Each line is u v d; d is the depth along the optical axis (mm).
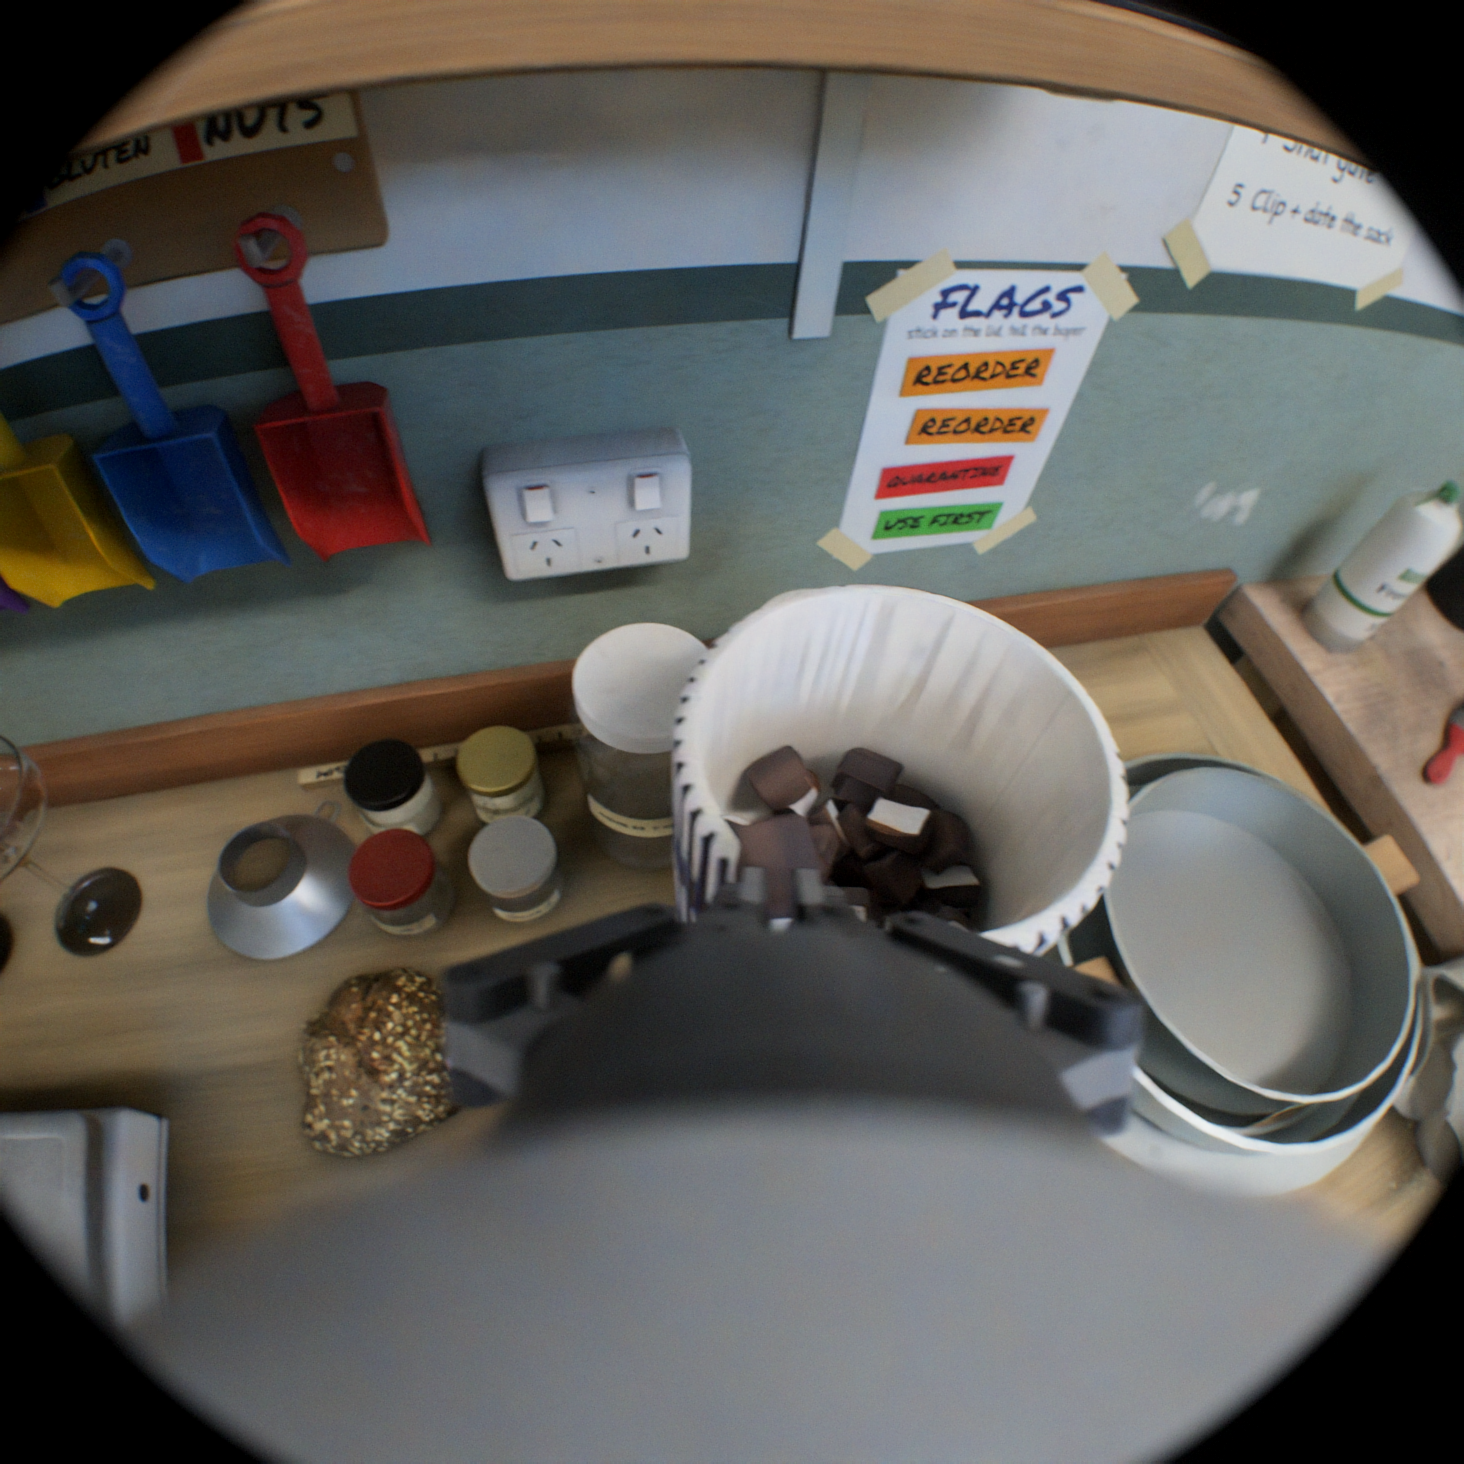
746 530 514
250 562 383
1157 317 438
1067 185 359
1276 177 366
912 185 347
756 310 386
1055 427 497
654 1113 52
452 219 316
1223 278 421
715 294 374
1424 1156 437
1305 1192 437
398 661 540
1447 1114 410
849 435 468
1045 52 149
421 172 297
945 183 349
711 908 175
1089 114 329
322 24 118
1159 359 466
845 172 331
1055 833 323
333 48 122
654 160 315
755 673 350
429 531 454
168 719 529
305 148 263
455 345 365
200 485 349
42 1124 343
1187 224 386
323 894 513
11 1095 426
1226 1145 428
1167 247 399
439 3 121
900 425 469
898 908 426
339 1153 433
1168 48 149
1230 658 846
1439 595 710
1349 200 380
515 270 342
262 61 120
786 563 550
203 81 119
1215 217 385
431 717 571
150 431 298
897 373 436
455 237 323
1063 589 645
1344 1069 457
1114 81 156
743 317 388
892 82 306
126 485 317
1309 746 719
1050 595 640
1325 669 652
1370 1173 441
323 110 253
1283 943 525
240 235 254
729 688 337
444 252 327
